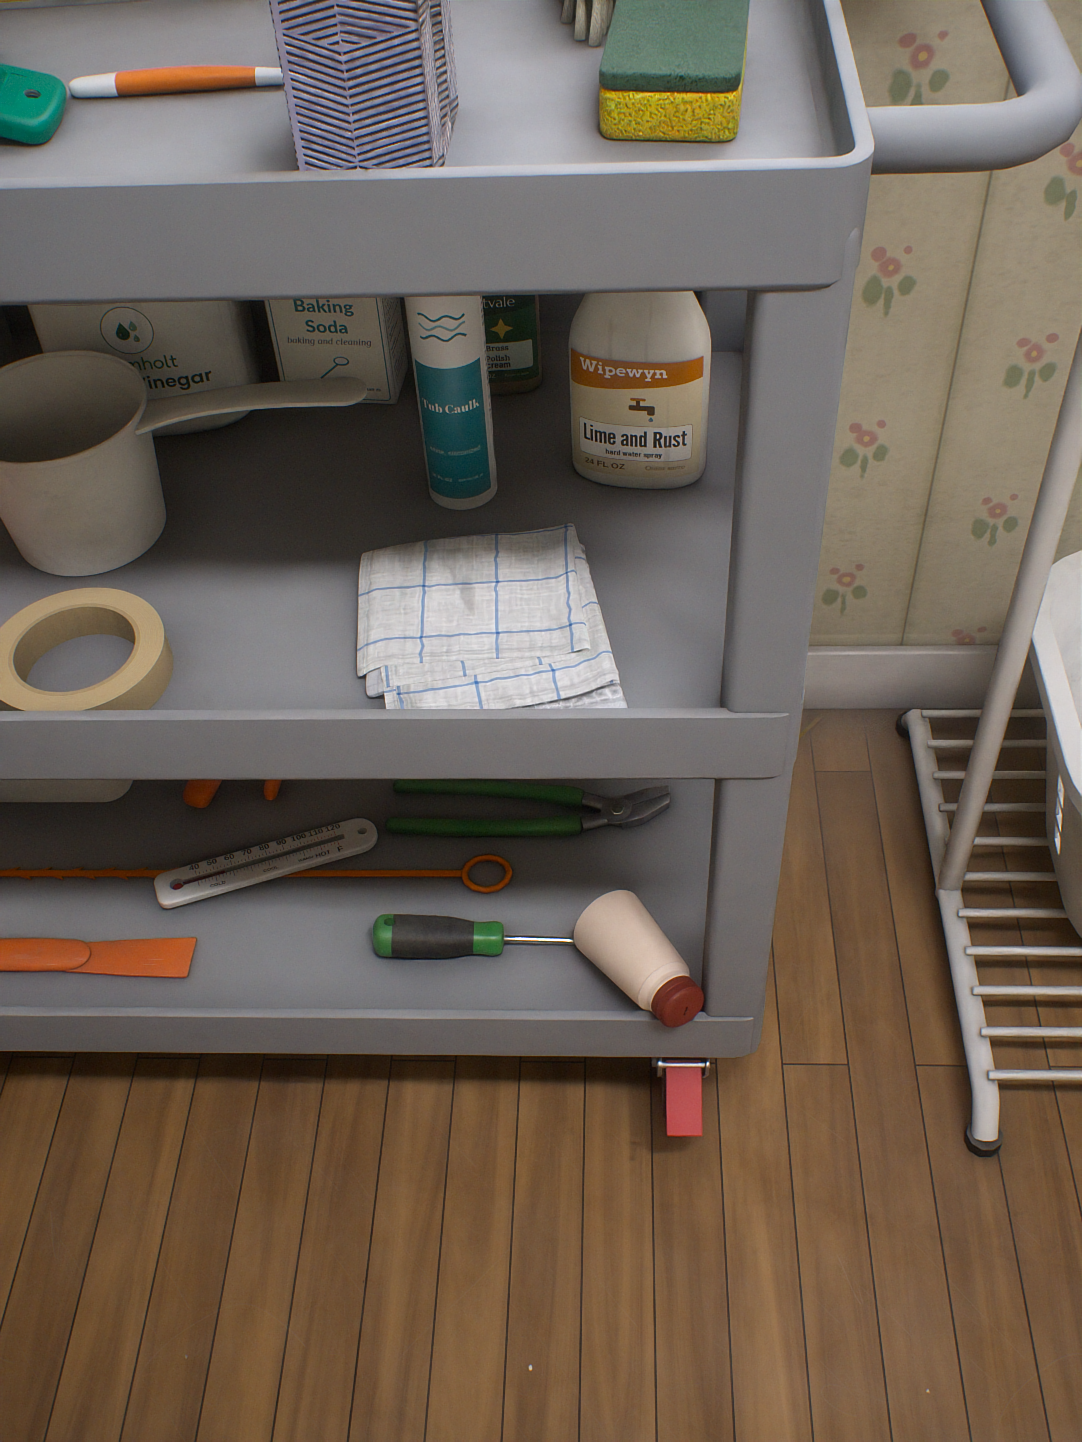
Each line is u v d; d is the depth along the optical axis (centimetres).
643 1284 117.0
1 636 94.4
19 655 94.2
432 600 96.2
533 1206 121.7
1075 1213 119.2
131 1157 126.2
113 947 121.3
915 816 146.9
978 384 127.7
